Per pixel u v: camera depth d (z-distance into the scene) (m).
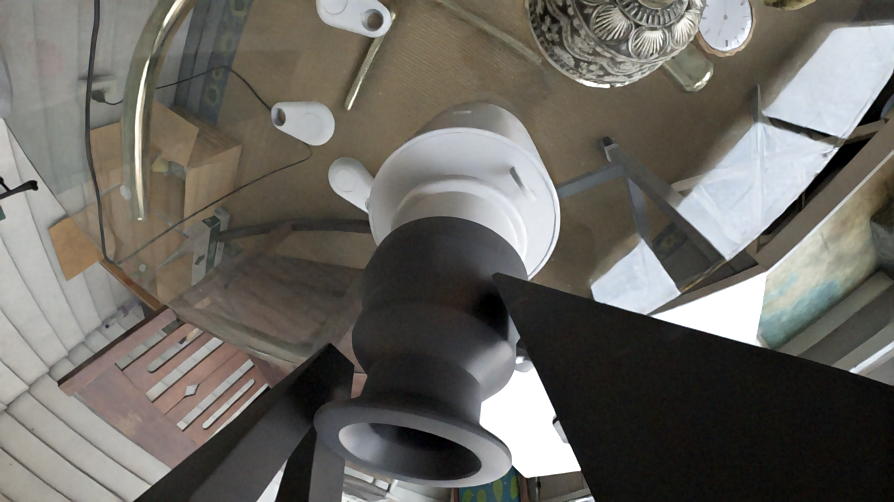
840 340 0.492
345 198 0.217
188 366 1.256
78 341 0.934
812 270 0.466
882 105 0.382
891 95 0.363
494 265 0.068
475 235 0.072
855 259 0.430
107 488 0.696
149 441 0.621
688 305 0.307
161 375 0.669
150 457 0.874
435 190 0.099
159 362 1.166
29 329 0.658
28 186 0.482
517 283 0.053
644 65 0.118
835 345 0.499
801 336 0.554
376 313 0.060
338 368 0.070
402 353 0.055
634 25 0.093
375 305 0.061
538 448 0.520
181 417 0.720
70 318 0.850
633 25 0.093
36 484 0.540
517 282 0.053
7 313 0.560
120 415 0.553
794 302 0.514
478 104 0.165
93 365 0.492
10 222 0.500
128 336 0.577
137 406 0.599
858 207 0.376
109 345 0.543
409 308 0.057
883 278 0.414
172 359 0.702
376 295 0.065
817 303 0.505
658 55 0.102
